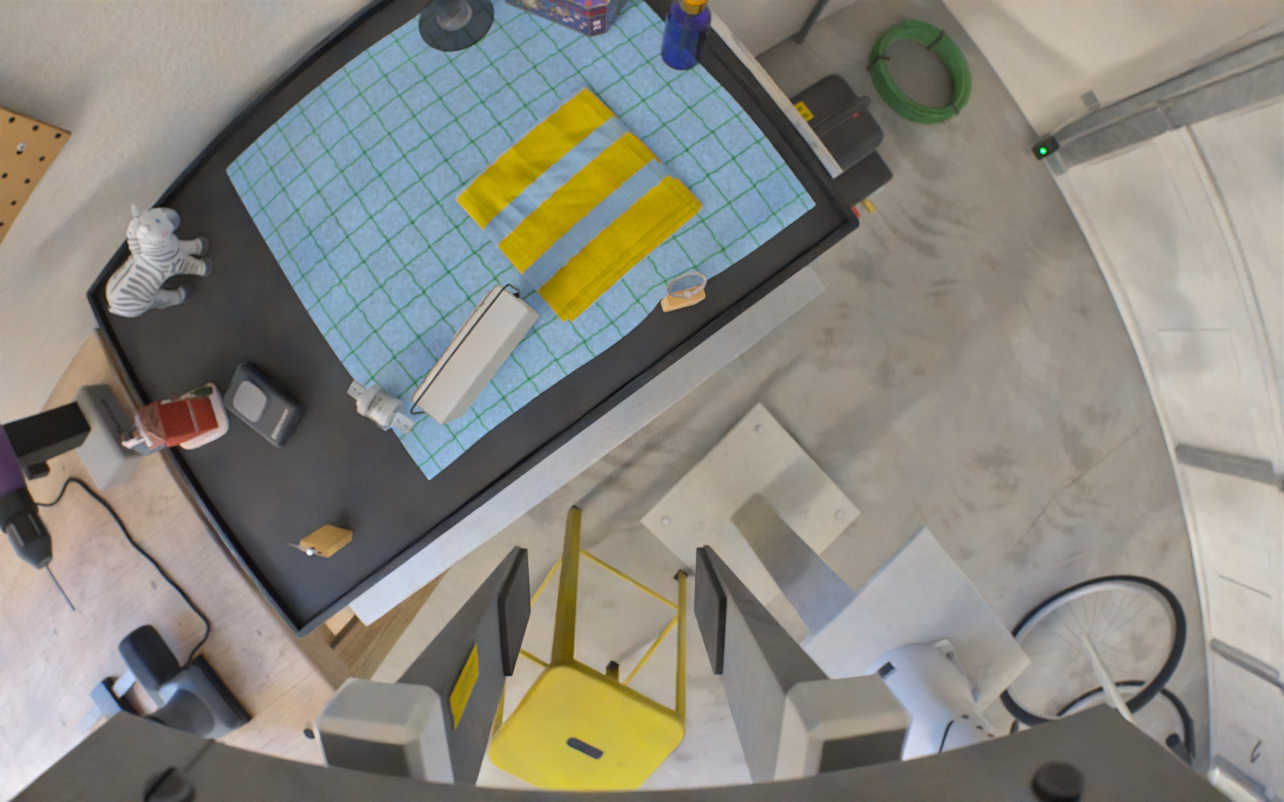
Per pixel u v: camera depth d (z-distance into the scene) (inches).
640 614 58.82
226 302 17.81
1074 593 56.79
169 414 15.35
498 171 17.27
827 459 57.59
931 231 55.39
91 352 20.06
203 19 12.40
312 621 18.81
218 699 20.85
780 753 2.60
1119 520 59.74
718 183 17.75
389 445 18.49
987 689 25.54
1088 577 60.41
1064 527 59.45
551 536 57.70
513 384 18.26
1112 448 58.62
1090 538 59.80
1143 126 37.67
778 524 47.73
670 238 17.90
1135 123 38.41
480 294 17.94
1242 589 51.23
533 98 17.31
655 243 17.78
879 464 57.81
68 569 21.11
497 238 17.58
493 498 20.03
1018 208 55.27
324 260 17.67
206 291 17.74
